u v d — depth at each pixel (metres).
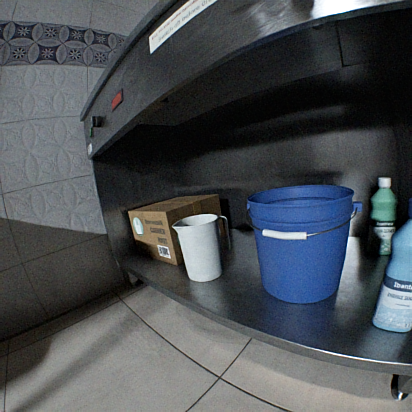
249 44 0.183
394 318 0.201
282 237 0.330
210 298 0.468
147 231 0.760
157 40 0.277
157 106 0.371
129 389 0.324
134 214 0.796
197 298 0.476
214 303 0.444
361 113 0.495
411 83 0.211
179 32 0.240
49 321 0.565
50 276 0.610
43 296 0.572
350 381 0.242
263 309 0.389
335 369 0.292
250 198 0.487
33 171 0.562
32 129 0.535
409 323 0.177
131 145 0.880
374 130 0.482
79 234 0.727
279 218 0.347
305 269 0.346
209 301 0.456
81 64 0.646
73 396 0.264
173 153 1.092
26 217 0.544
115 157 0.818
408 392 0.124
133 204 0.902
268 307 0.392
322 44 0.259
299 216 0.322
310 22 0.128
